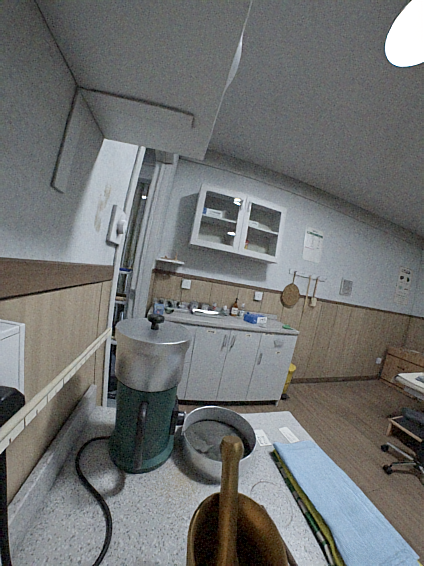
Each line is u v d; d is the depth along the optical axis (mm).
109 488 240
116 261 489
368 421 1637
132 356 266
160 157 1301
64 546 166
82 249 300
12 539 145
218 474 284
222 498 168
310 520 229
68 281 260
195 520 154
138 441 238
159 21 118
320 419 1631
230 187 1964
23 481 183
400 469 1100
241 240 1768
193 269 1960
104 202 350
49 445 239
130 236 1951
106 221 384
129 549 177
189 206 1898
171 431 320
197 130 241
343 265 2349
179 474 287
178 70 157
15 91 117
